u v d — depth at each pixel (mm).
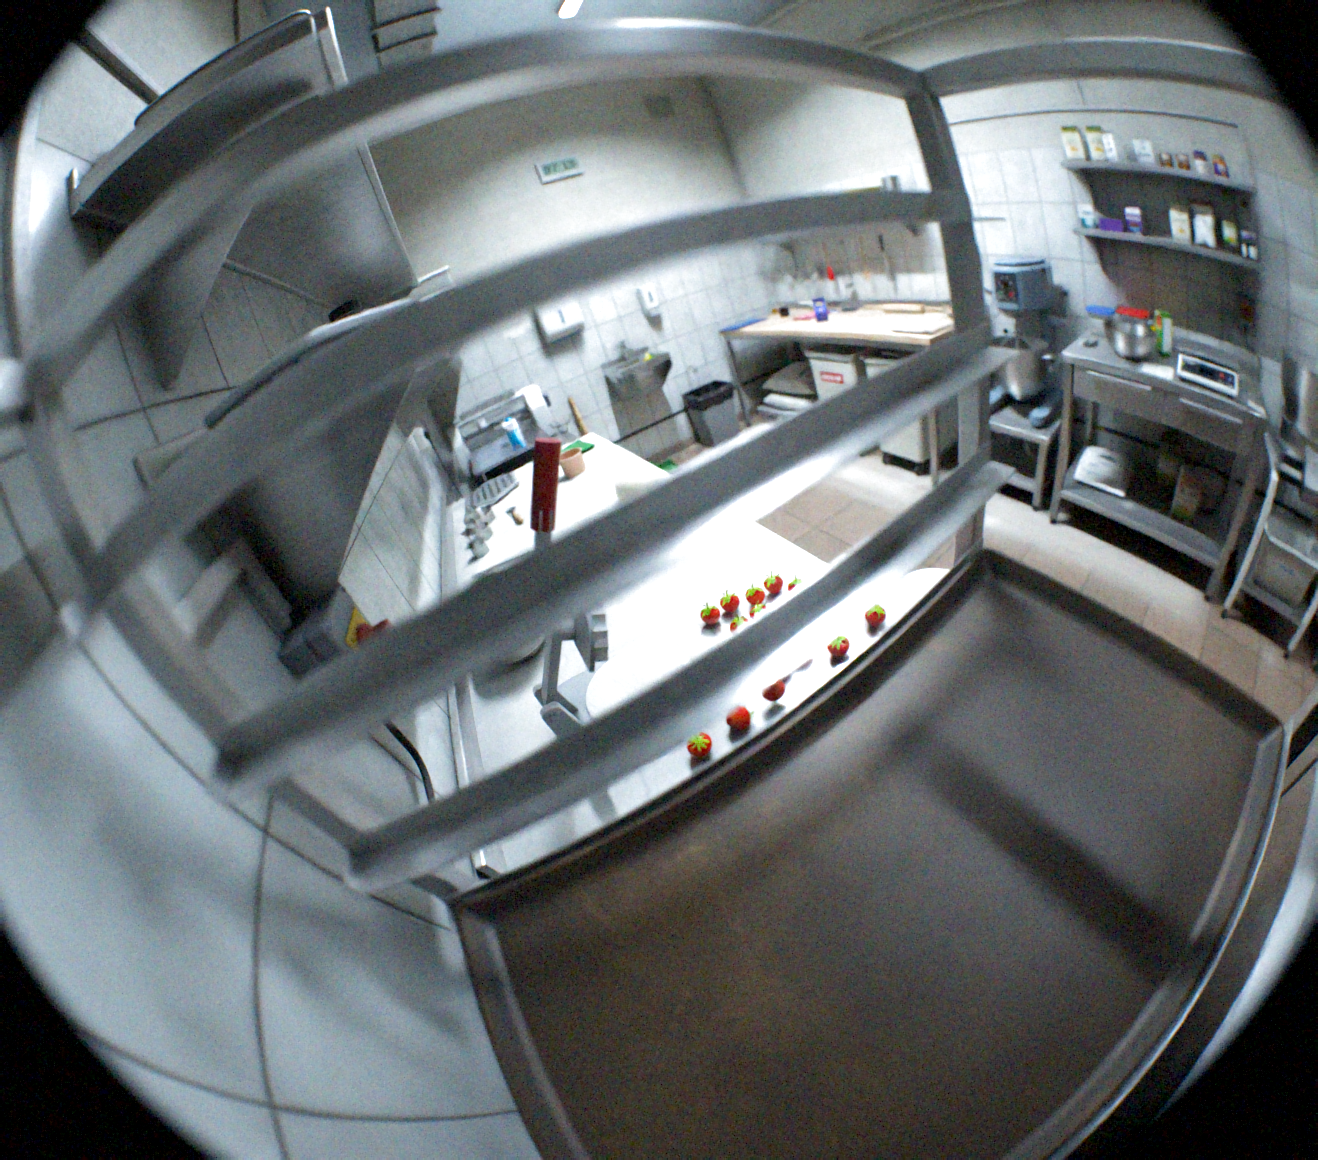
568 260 152
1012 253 1574
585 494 1373
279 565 347
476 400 2881
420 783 446
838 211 192
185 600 198
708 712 249
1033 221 1347
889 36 1168
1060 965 97
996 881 169
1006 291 1407
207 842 126
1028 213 1343
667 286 3150
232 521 309
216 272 221
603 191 2655
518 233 2551
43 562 73
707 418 3378
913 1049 102
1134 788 154
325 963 142
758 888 234
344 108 88
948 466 2317
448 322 143
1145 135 485
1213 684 146
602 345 3124
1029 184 1230
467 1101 116
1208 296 650
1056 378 1720
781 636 279
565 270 153
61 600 84
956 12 773
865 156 1967
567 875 268
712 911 229
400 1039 134
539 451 457
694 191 2912
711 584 831
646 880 260
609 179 2630
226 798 128
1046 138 968
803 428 232
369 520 751
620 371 2904
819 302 2530
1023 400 1813
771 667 261
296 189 337
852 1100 86
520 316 128
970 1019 102
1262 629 550
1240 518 630
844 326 2341
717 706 251
